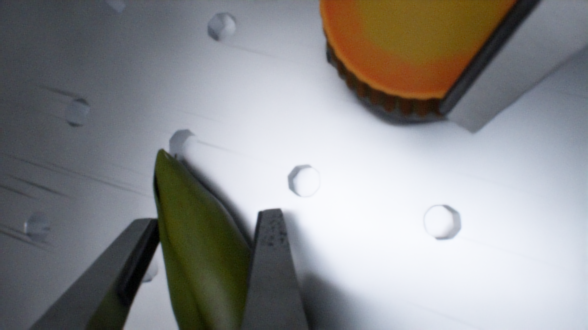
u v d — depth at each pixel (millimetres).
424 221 138
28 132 172
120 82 166
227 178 153
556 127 134
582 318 126
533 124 135
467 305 132
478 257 133
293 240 145
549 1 64
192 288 119
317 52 152
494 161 136
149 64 165
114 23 170
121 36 169
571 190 131
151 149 160
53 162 167
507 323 129
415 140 142
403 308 136
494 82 73
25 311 161
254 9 159
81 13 174
